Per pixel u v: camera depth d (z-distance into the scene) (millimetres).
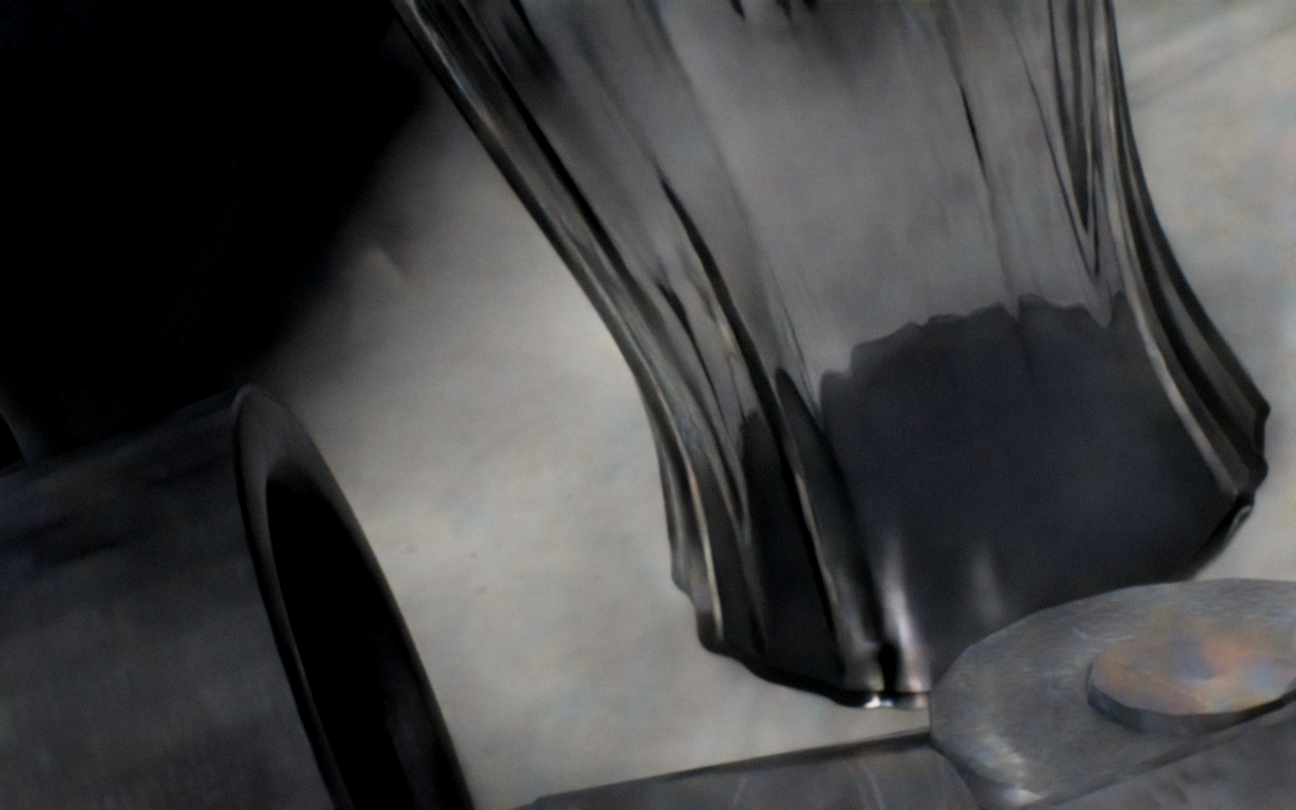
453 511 415
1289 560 360
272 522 348
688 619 385
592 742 375
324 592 356
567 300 440
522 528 408
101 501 315
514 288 446
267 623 302
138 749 301
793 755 99
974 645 103
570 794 99
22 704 304
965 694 100
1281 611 102
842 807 95
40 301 393
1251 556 363
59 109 406
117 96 413
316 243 470
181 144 419
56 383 393
